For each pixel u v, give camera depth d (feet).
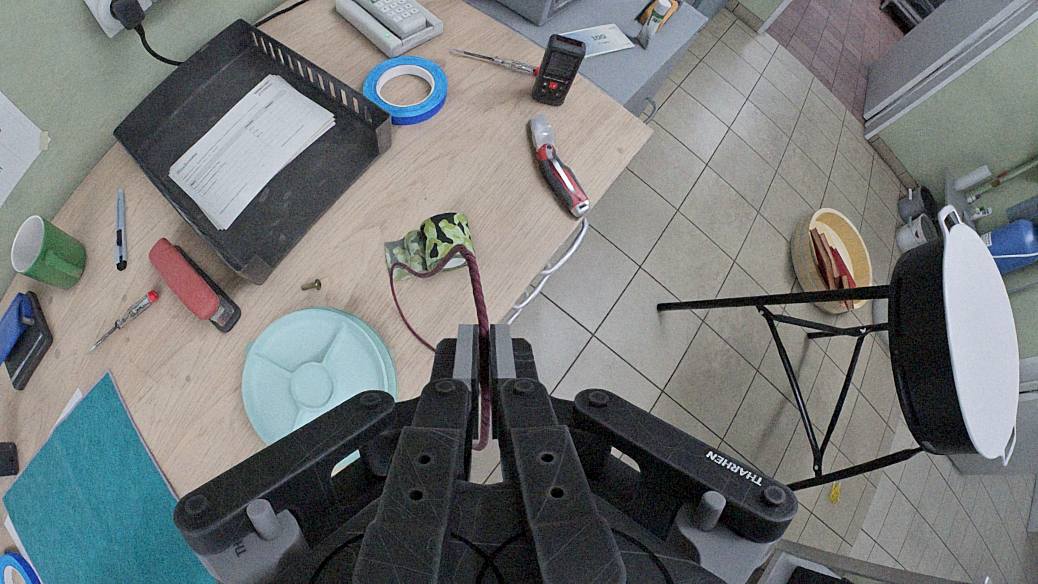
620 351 4.314
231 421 1.294
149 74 1.357
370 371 1.418
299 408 1.329
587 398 0.340
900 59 6.204
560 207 1.785
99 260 1.273
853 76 7.275
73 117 1.082
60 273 1.092
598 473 0.342
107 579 0.940
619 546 0.209
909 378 1.882
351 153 1.635
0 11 0.450
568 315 4.297
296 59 1.521
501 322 4.129
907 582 1.988
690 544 0.232
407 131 1.728
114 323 1.241
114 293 1.267
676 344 4.472
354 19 1.752
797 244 5.102
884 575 2.232
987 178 4.928
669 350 4.436
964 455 4.838
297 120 1.608
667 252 4.735
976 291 1.849
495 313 1.613
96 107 1.178
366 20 1.731
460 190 1.708
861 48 7.983
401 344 1.509
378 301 1.529
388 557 0.167
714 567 0.210
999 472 4.346
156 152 1.433
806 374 4.788
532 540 0.190
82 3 0.786
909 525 4.666
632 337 4.380
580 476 0.237
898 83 5.873
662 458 0.273
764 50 6.454
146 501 1.104
